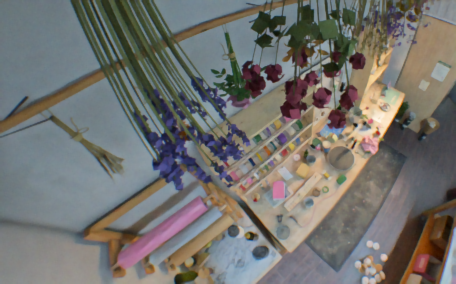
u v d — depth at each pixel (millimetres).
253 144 1177
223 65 741
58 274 263
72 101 327
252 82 296
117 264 433
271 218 1245
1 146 201
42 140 279
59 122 214
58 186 335
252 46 814
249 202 1348
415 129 2829
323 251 1586
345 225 1811
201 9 549
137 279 514
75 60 305
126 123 494
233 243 1066
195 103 226
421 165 2337
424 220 1699
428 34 1971
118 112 458
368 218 1847
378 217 1842
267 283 1318
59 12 238
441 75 2075
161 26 100
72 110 333
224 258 969
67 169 352
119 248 507
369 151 1688
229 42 478
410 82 2528
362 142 1773
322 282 1320
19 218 246
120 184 536
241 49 775
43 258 254
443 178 2100
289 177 1543
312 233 1763
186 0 493
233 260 964
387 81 2843
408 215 1794
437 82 2168
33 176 271
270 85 1052
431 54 2065
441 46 1905
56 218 340
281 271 1423
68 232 380
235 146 195
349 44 231
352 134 1904
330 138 1803
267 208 1312
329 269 1425
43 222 306
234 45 736
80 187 399
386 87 2528
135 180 593
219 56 705
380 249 1531
